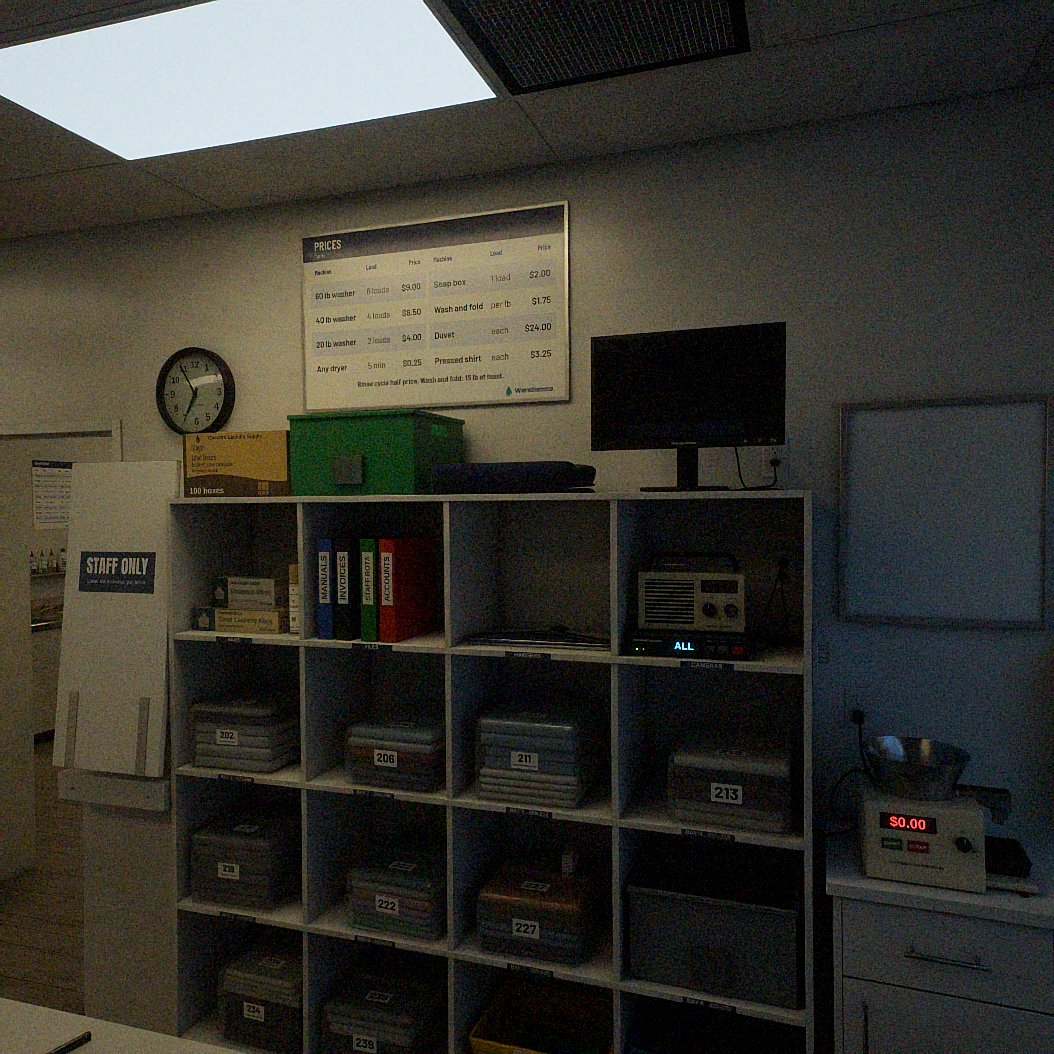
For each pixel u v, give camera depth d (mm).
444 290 2638
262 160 2474
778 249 2315
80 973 3151
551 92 2072
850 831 2239
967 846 1891
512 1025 2633
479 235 2592
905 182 2206
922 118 2189
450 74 1981
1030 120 2112
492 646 2265
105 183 2656
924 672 2233
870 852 1964
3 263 3247
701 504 2392
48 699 6188
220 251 2922
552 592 2550
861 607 2266
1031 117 2111
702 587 2111
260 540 2894
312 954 2461
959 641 2203
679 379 2138
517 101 2121
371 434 2338
